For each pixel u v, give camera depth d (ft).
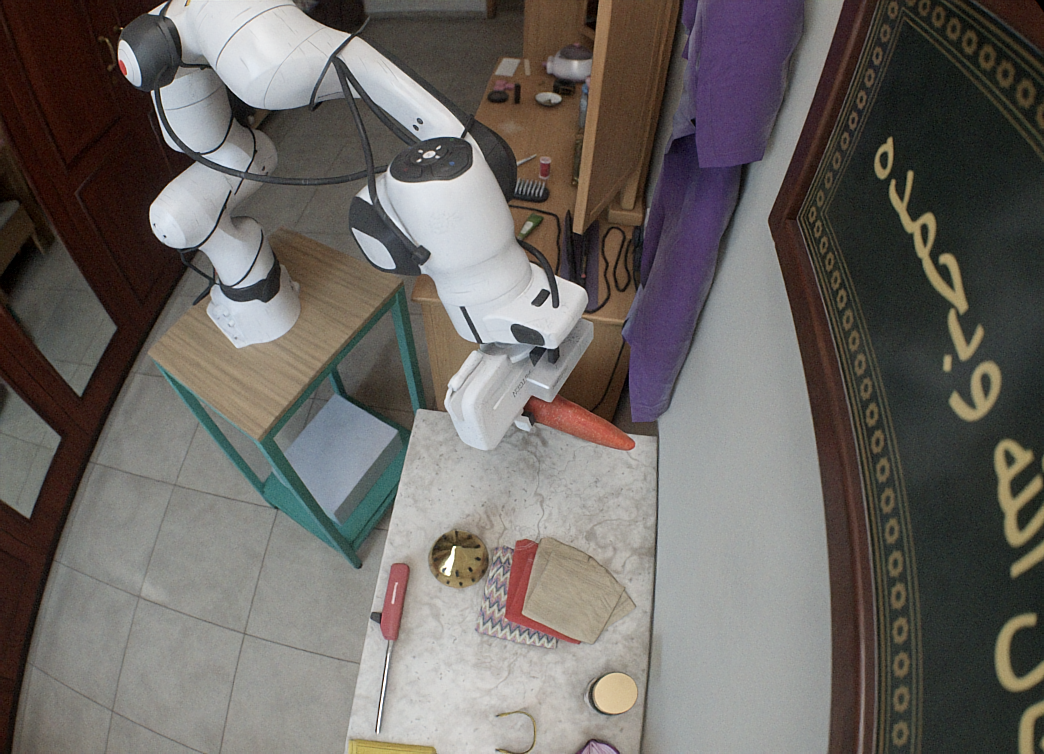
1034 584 0.453
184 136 2.142
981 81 0.573
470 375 1.754
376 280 3.718
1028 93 0.466
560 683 2.482
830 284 1.212
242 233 2.816
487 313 1.631
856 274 1.080
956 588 0.621
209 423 4.164
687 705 1.860
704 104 1.545
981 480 0.615
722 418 2.121
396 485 5.394
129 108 5.227
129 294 6.137
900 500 0.832
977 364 0.654
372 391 6.498
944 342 0.748
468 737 2.321
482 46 12.007
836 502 1.014
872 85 0.945
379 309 3.631
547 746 2.302
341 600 5.150
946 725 0.533
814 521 1.236
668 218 2.357
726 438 2.040
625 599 2.709
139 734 4.092
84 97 4.363
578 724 2.365
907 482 0.819
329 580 5.257
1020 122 0.500
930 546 0.715
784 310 1.594
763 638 1.378
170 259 6.899
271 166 2.768
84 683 4.282
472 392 1.734
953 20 0.602
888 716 0.686
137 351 6.709
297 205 8.420
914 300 0.847
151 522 5.447
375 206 1.458
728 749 1.380
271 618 4.990
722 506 1.968
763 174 1.815
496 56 11.642
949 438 0.713
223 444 4.432
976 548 0.596
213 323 3.506
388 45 12.149
